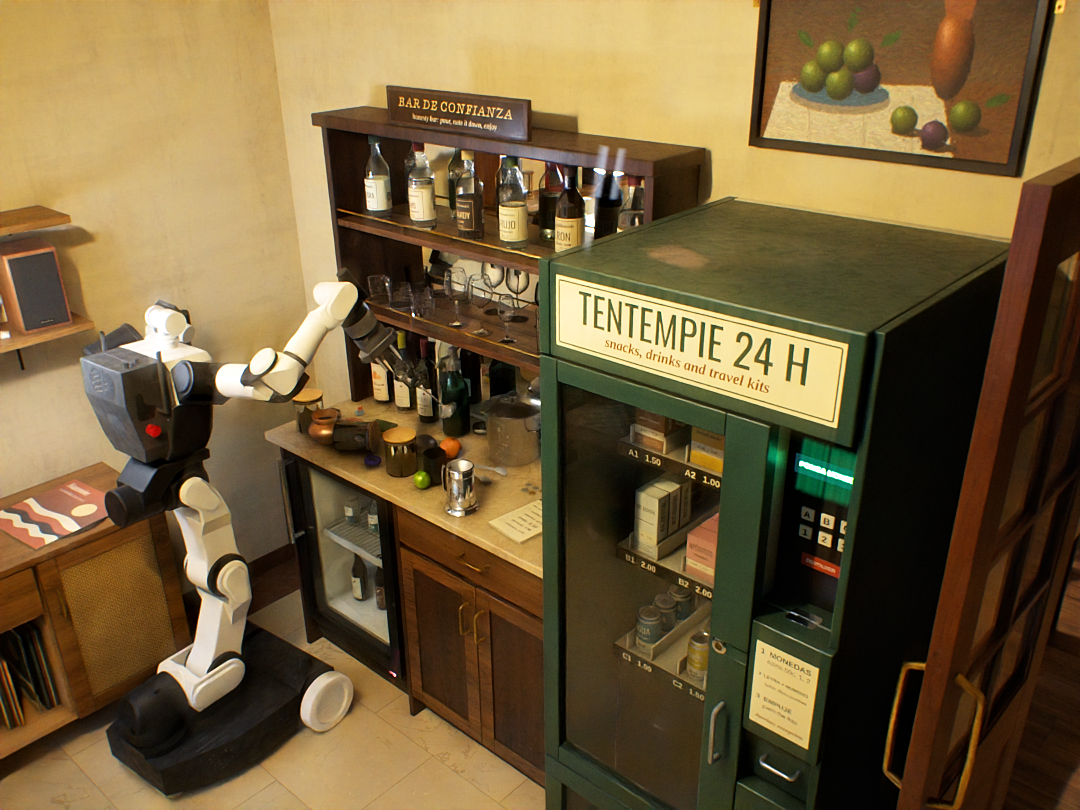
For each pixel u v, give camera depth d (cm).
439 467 294.7
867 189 221.0
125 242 332.9
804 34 218.2
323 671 330.9
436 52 298.6
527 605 270.8
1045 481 178.9
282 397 248.0
